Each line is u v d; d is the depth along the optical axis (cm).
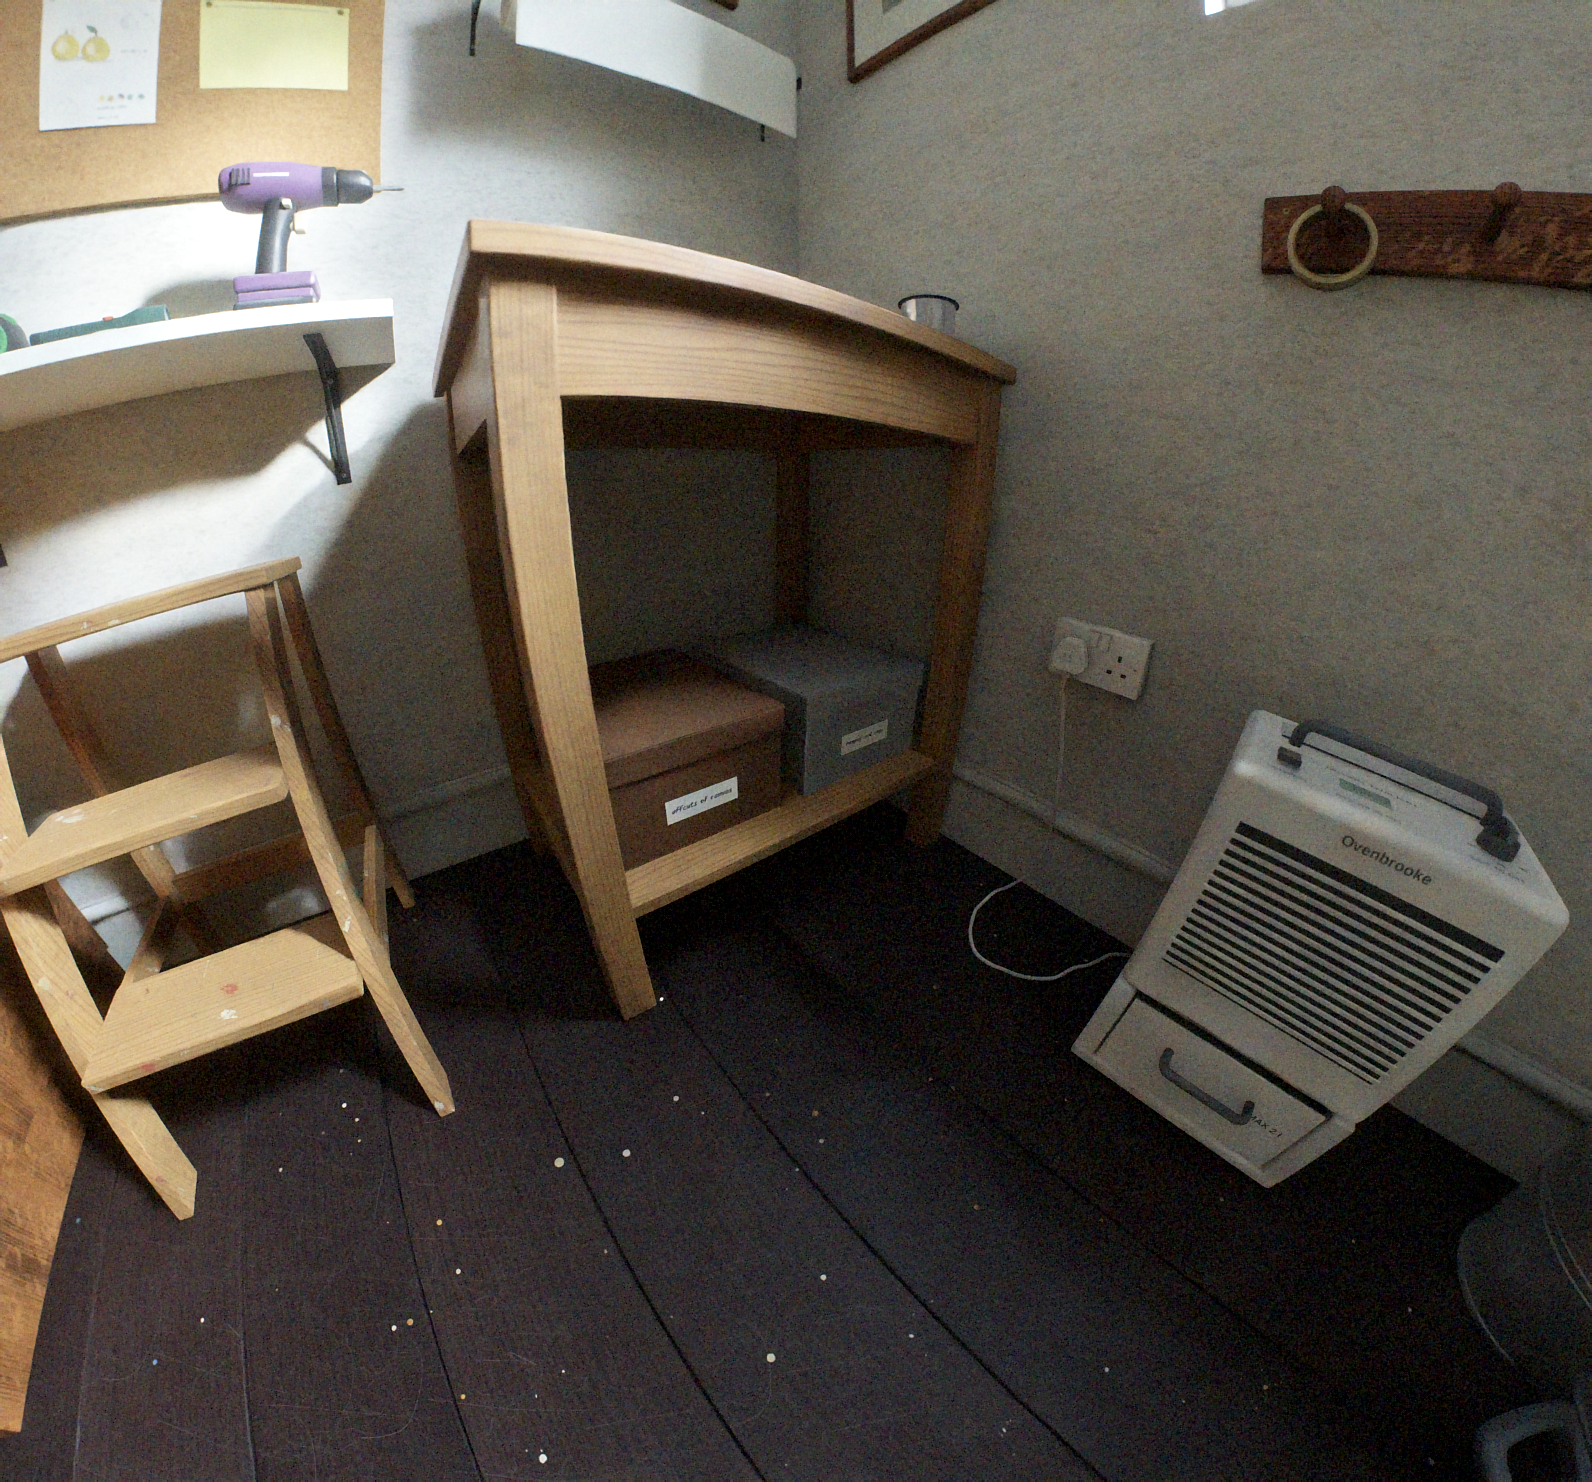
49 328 24.3
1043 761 81.7
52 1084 29.4
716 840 70.0
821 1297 35.3
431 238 50.2
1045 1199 41.8
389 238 46.9
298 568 54.4
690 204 68.9
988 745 90.3
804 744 76.0
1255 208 31.1
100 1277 19.5
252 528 52.6
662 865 65.1
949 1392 26.7
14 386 19.6
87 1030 27.8
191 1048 32.1
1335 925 29.6
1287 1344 22.2
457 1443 20.5
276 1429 16.5
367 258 46.6
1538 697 25.0
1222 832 37.3
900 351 50.9
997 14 36.7
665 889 61.2
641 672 81.1
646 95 54.2
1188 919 41.3
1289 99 22.0
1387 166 19.2
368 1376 23.1
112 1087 26.5
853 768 85.3
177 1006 35.1
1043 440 64.6
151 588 45.5
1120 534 60.7
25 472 28.7
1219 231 35.2
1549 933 15.8
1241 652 52.1
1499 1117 26.9
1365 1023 27.6
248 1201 33.3
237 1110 42.0
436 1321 29.2
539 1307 32.5
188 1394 15.4
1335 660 42.8
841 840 101.7
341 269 45.2
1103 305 49.9
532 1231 39.1
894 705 85.9
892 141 59.3
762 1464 22.3
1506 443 22.0
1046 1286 33.8
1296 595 44.7
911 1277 36.5
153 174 23.6
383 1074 52.1
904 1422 24.8
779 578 110.7
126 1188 28.3
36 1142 23.6
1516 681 26.6
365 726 74.1
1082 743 74.9
